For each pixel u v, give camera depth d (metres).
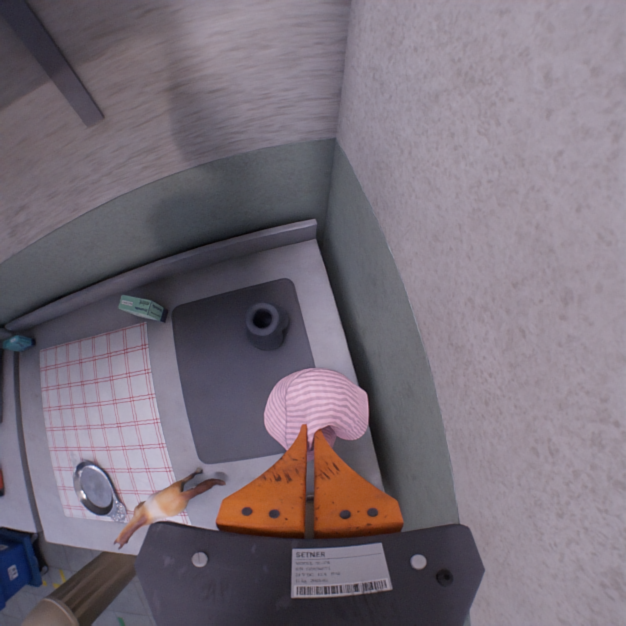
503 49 0.061
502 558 0.118
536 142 0.071
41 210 0.253
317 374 0.176
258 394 0.475
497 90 0.077
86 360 0.487
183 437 0.450
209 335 0.505
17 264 0.316
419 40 0.103
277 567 0.057
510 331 0.125
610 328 0.059
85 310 0.522
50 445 0.422
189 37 0.145
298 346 0.499
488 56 0.070
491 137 0.096
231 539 0.066
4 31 0.068
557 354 0.090
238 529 0.078
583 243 0.066
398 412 0.363
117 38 0.119
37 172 0.198
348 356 0.495
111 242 0.398
